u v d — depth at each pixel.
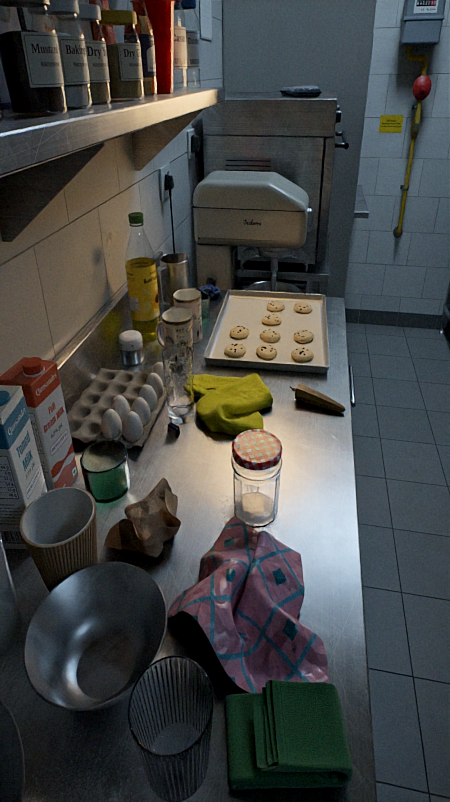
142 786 0.494
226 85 2.405
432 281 3.418
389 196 3.218
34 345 0.922
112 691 0.563
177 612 0.597
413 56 2.788
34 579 0.695
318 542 0.744
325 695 0.525
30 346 0.909
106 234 1.202
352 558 0.719
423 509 2.127
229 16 2.271
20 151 0.445
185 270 1.394
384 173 3.160
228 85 2.404
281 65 2.321
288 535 0.756
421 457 2.408
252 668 0.587
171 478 0.863
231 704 0.537
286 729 0.498
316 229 2.018
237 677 0.564
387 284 3.488
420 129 3.008
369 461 2.388
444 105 2.926
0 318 0.815
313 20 2.216
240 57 2.339
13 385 0.716
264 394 1.030
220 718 0.544
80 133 0.553
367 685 0.572
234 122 1.892
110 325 1.204
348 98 2.330
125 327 1.303
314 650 0.581
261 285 1.969
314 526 0.770
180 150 1.775
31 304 0.902
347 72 2.283
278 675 0.578
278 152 1.911
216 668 0.590
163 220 1.639
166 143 1.296
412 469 2.337
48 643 0.570
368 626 1.686
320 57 2.276
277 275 2.122
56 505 0.678
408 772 1.337
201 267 1.777
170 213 1.711
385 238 3.345
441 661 1.584
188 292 1.285
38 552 0.598
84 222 1.084
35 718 0.546
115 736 0.531
